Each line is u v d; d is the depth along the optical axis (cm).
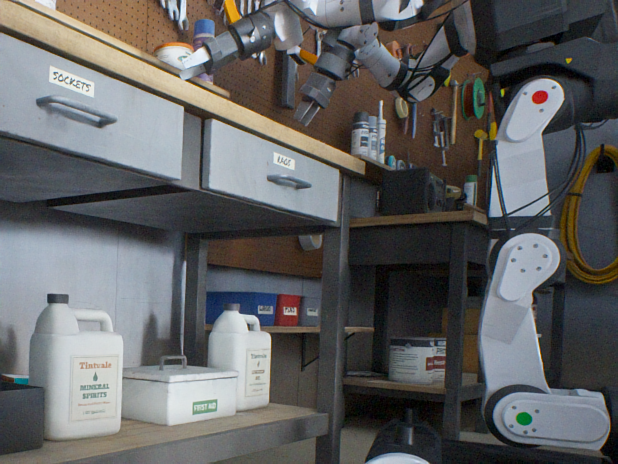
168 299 228.7
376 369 338.9
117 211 173.0
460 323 271.9
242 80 251.3
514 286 153.0
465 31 167.3
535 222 155.2
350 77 317.9
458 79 431.6
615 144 519.7
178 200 152.9
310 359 306.4
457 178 439.4
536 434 151.4
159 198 151.1
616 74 147.9
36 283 185.5
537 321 551.8
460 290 272.0
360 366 347.0
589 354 529.3
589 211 529.8
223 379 176.7
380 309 337.7
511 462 160.0
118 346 145.8
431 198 293.7
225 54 159.3
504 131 155.0
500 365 158.6
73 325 138.9
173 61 203.6
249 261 260.3
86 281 199.6
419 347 291.5
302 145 164.0
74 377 137.7
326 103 193.2
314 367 309.6
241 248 255.8
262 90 261.8
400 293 383.1
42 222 186.2
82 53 109.1
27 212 182.1
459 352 272.2
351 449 258.0
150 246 220.6
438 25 394.0
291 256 284.3
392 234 290.0
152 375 163.1
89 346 140.1
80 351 138.6
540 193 155.0
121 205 162.9
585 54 150.3
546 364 547.7
